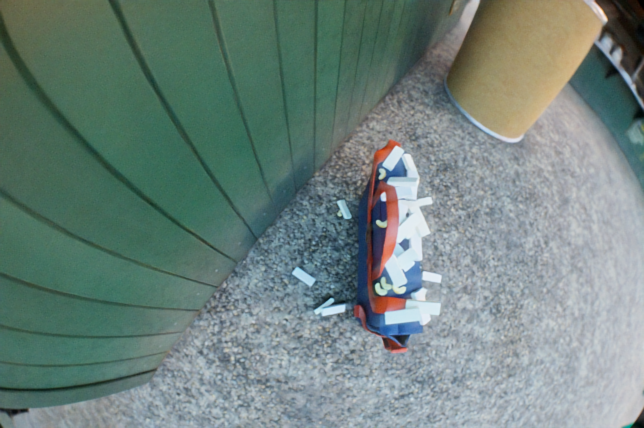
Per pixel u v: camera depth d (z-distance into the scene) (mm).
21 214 96
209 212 416
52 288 152
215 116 295
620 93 802
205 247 467
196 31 183
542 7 313
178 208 334
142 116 197
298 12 279
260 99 353
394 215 369
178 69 199
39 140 95
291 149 558
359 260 676
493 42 610
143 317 371
